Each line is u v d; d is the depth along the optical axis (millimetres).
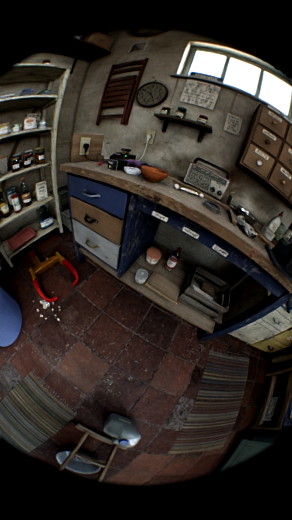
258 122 231
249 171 479
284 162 277
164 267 1110
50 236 1299
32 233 1090
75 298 933
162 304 869
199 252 1112
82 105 651
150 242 1219
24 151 627
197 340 898
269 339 622
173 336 902
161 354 785
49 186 1164
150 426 355
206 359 782
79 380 529
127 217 586
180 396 553
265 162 357
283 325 522
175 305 883
